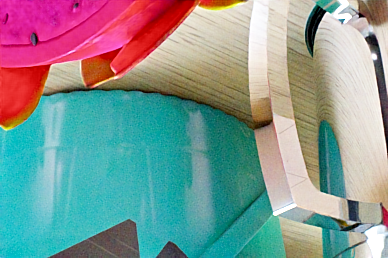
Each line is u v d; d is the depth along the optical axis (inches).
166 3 5.45
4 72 6.24
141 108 12.31
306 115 13.43
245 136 13.43
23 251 10.93
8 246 11.10
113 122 12.06
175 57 11.66
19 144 12.12
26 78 6.14
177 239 11.13
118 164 11.62
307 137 14.21
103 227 10.97
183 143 12.19
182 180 11.78
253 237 12.16
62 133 11.97
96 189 11.33
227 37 11.20
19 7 5.53
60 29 5.37
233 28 10.99
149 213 11.22
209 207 11.76
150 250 10.86
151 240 10.96
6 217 11.43
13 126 5.84
